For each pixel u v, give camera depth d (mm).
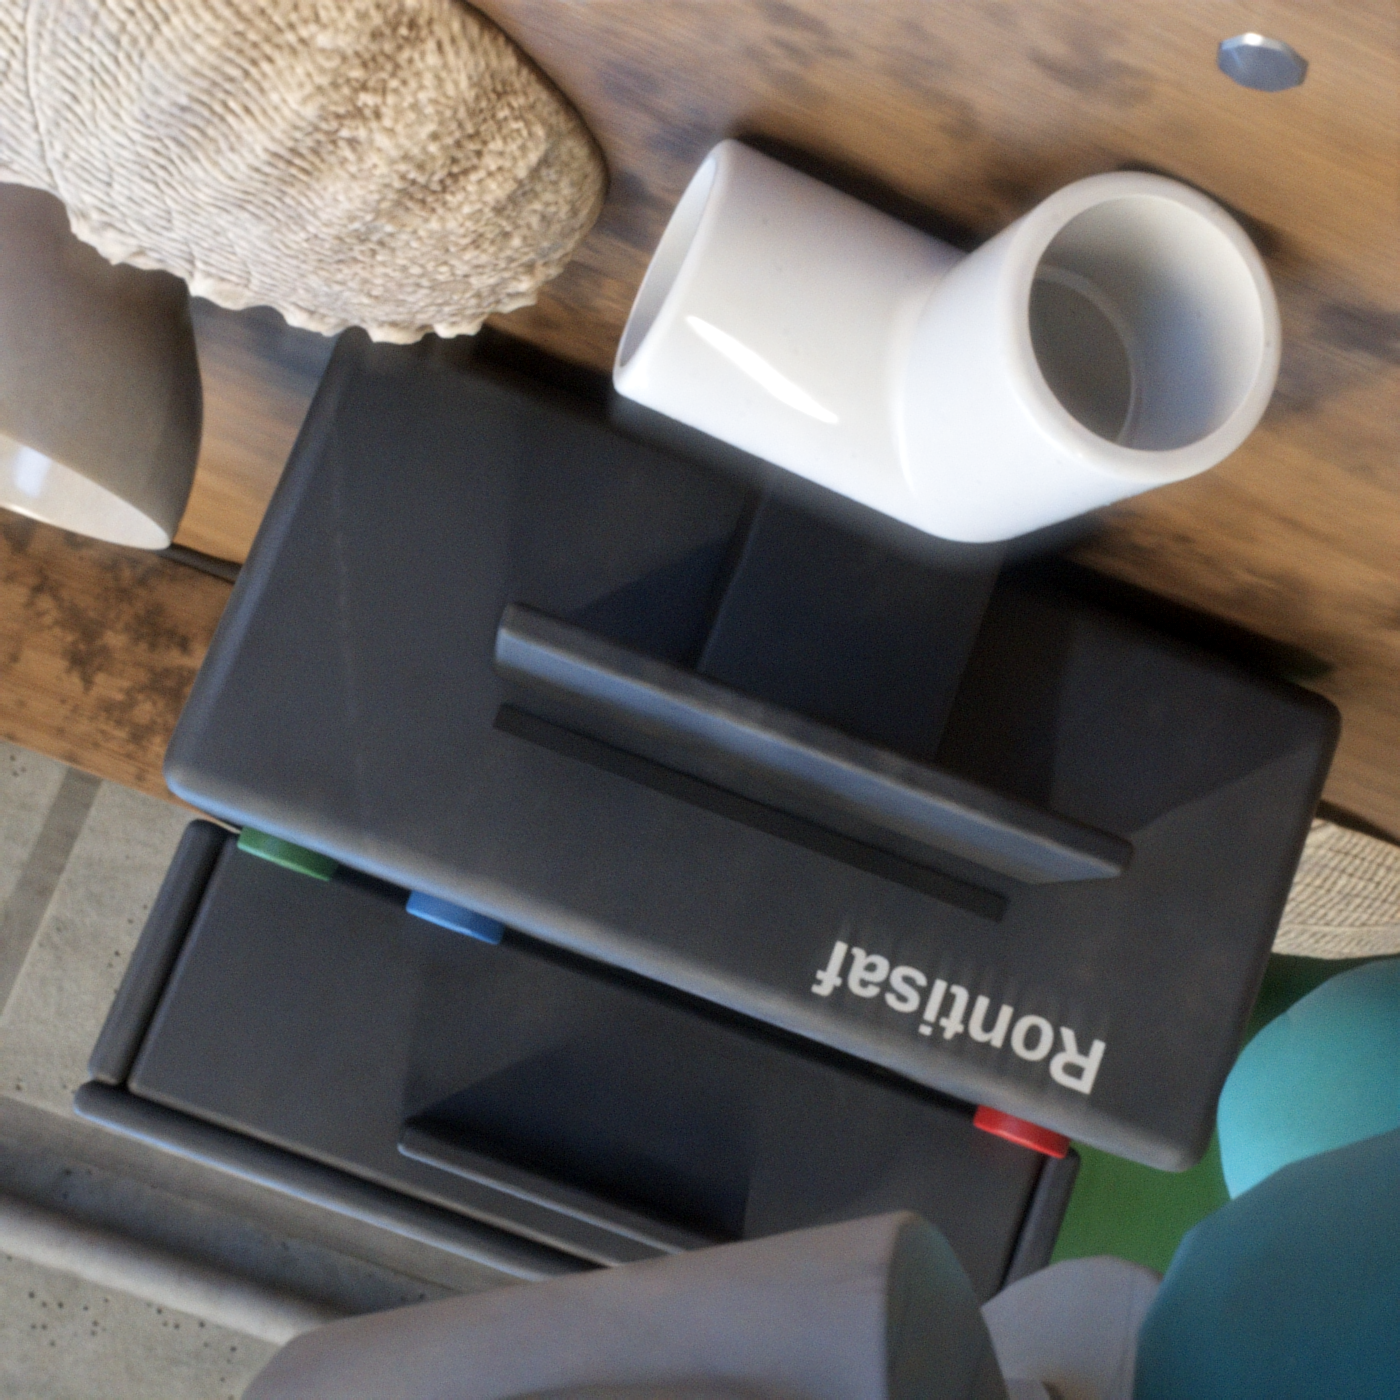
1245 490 285
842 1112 385
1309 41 175
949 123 212
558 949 553
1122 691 339
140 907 776
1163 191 204
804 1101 384
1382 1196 51
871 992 327
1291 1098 100
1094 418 239
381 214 244
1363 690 360
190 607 767
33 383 324
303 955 376
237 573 717
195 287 272
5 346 321
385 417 329
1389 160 188
